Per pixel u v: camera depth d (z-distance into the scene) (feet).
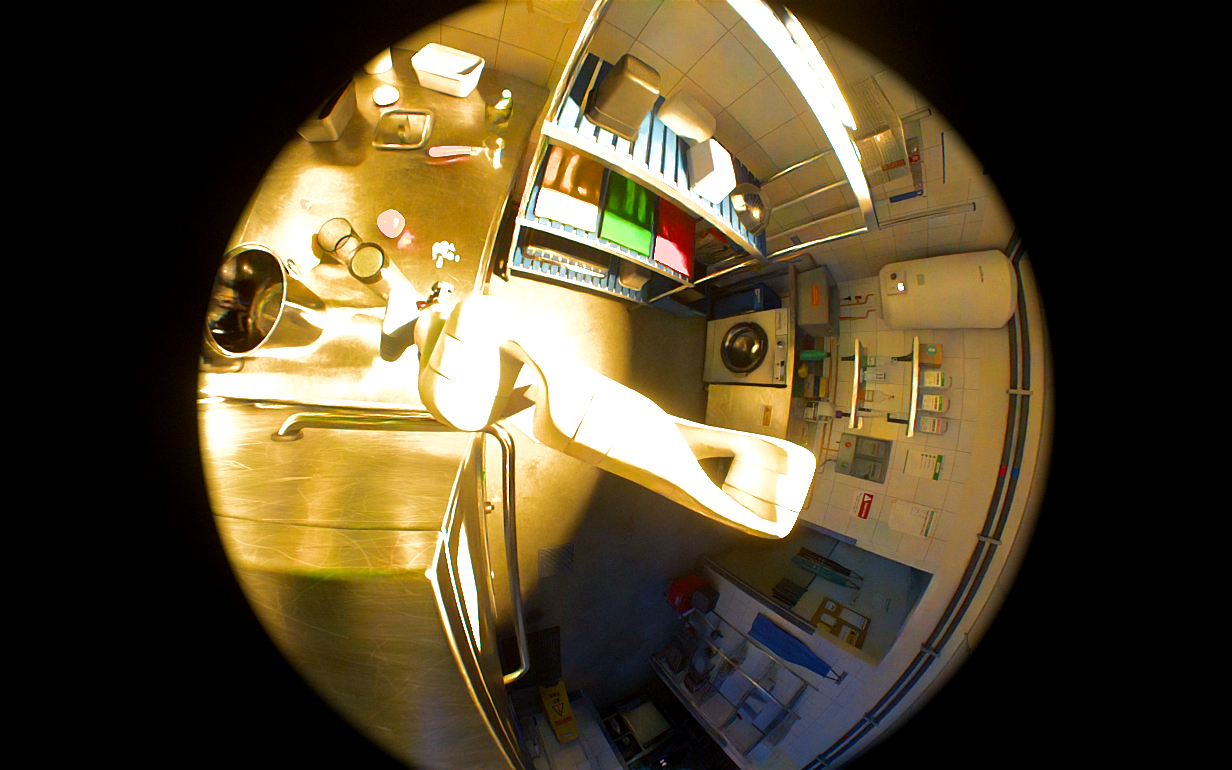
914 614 2.407
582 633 5.923
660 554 7.234
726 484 0.811
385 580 0.263
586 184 2.616
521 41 0.950
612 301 5.503
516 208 3.758
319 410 1.139
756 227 2.325
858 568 6.941
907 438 3.476
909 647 2.179
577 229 2.714
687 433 1.046
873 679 2.451
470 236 1.560
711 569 7.771
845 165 1.020
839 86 0.946
